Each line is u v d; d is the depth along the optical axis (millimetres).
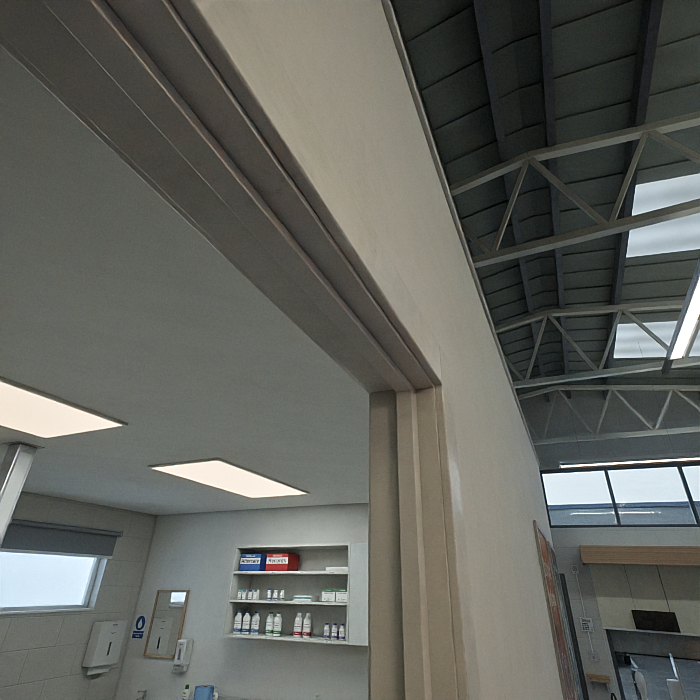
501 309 5653
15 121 834
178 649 4265
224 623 3970
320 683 3731
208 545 4728
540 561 2042
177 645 4286
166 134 317
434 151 1149
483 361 1448
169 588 4696
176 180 367
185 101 309
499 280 5151
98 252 1143
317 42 492
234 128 325
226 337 1510
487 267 4931
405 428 678
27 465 2663
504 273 5027
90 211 1021
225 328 1457
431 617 582
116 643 4384
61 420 2250
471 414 1030
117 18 265
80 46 281
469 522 792
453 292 1106
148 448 2730
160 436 2512
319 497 4043
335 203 417
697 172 3695
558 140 3615
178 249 1124
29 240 1113
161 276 1223
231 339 1521
